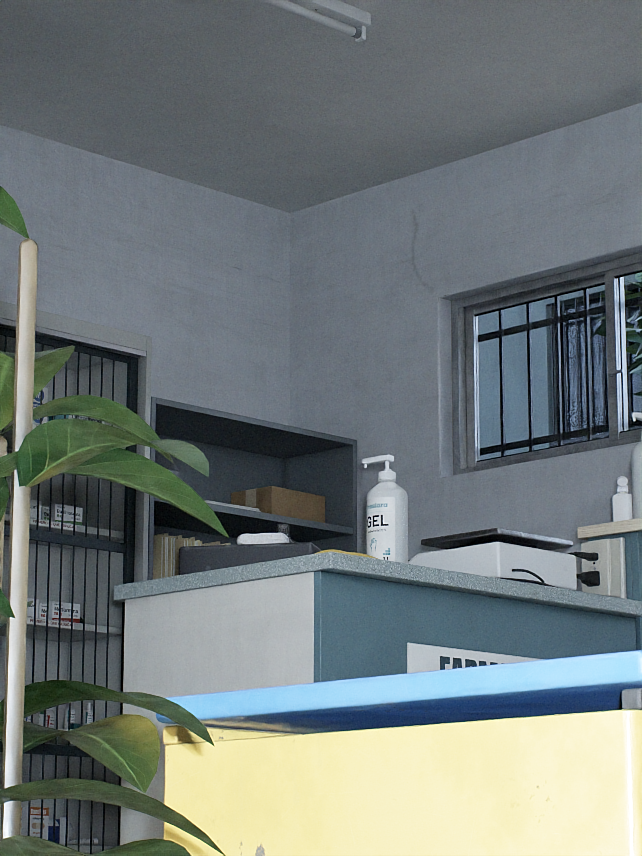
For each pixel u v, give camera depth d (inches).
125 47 246.37
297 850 52.09
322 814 51.68
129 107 264.85
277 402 297.68
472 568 166.10
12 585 43.74
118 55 248.69
